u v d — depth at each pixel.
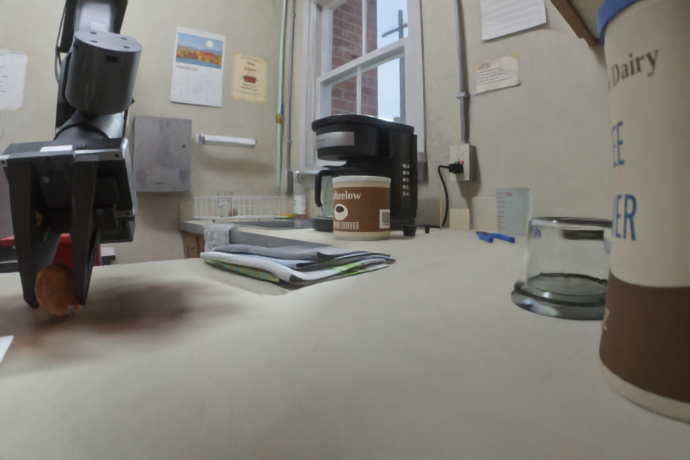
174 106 1.592
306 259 0.358
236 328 0.200
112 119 0.282
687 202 0.088
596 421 0.097
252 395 0.125
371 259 0.410
